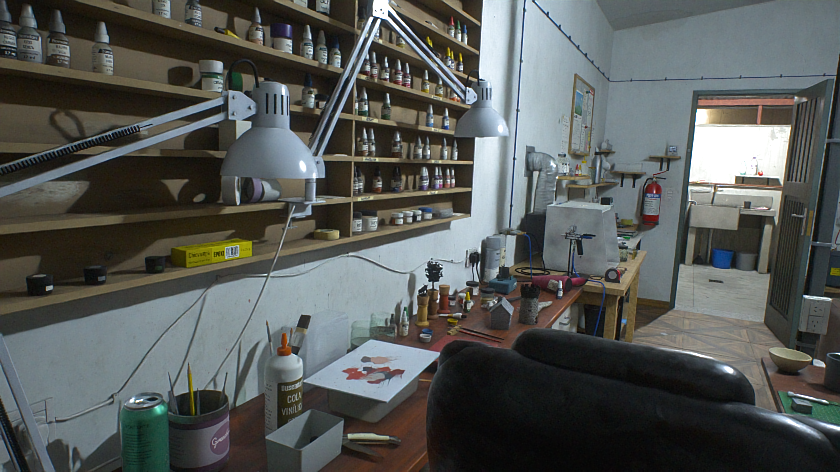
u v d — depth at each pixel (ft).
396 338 5.277
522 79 8.869
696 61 15.861
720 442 1.775
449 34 5.802
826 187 5.906
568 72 11.806
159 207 2.978
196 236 3.270
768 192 24.323
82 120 2.596
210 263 3.104
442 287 6.133
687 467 1.830
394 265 5.588
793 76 14.806
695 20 15.759
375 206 5.098
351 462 3.110
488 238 7.831
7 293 2.323
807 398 4.649
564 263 8.904
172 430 2.859
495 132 4.848
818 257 6.008
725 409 1.812
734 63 15.430
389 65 5.064
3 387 2.422
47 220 2.296
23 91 2.358
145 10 2.827
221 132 3.222
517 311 6.375
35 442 2.180
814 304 5.967
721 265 24.227
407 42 4.179
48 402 2.577
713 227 23.954
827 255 5.968
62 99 2.505
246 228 3.635
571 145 12.567
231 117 2.695
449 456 2.422
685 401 1.865
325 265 4.509
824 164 5.931
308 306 4.359
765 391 10.850
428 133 5.943
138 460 2.610
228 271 3.552
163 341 3.155
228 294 3.572
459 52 6.288
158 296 3.094
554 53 10.555
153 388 3.127
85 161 2.203
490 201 8.068
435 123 6.075
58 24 2.295
